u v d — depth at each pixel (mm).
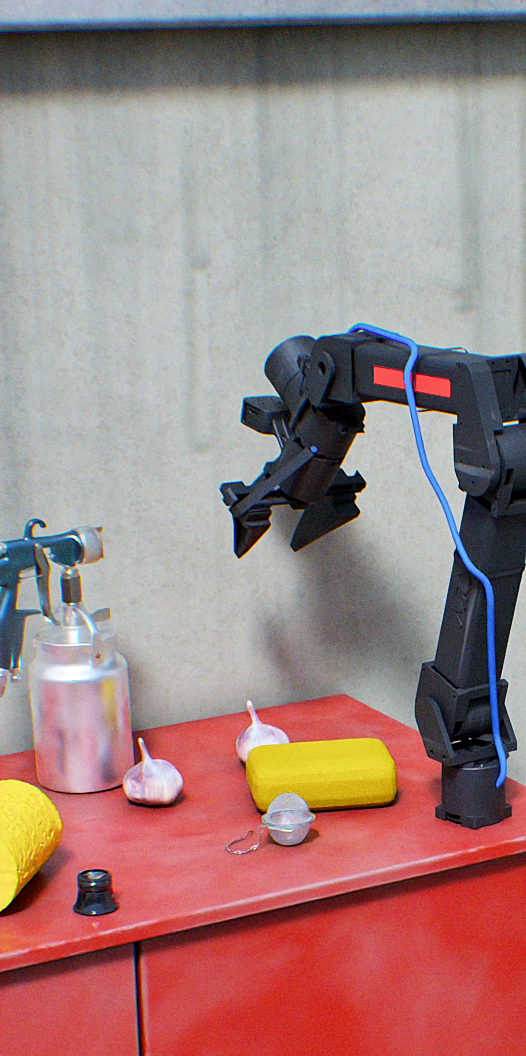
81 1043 2145
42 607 2413
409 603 2784
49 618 2418
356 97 2581
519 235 2734
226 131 2512
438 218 2673
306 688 2740
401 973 2313
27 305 2446
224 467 2612
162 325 2530
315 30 2536
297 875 2237
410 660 2805
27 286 2441
